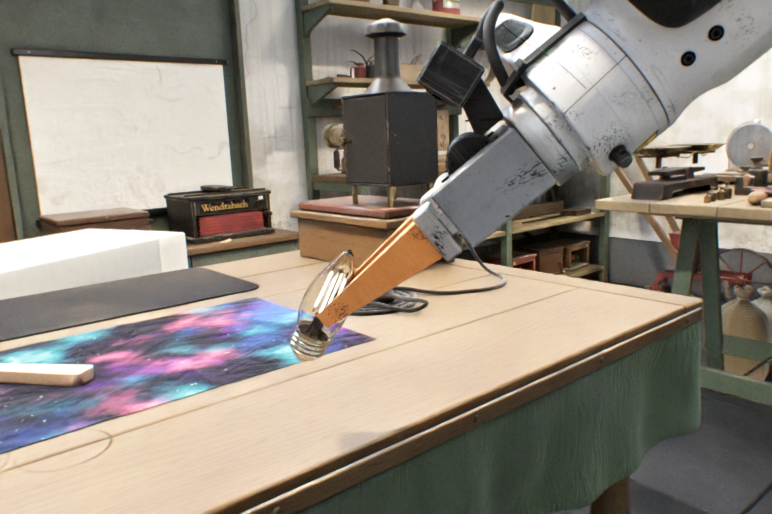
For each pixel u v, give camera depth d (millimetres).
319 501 427
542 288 888
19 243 1508
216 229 2336
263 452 451
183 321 790
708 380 1955
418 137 1032
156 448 463
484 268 989
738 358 2347
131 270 1441
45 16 2175
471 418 519
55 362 654
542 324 723
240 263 1163
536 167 369
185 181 2550
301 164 2946
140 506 389
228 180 2671
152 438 479
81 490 410
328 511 432
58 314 842
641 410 730
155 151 2459
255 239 2342
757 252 3142
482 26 408
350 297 415
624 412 686
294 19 2836
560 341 662
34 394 572
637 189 1939
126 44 2356
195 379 592
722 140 3401
